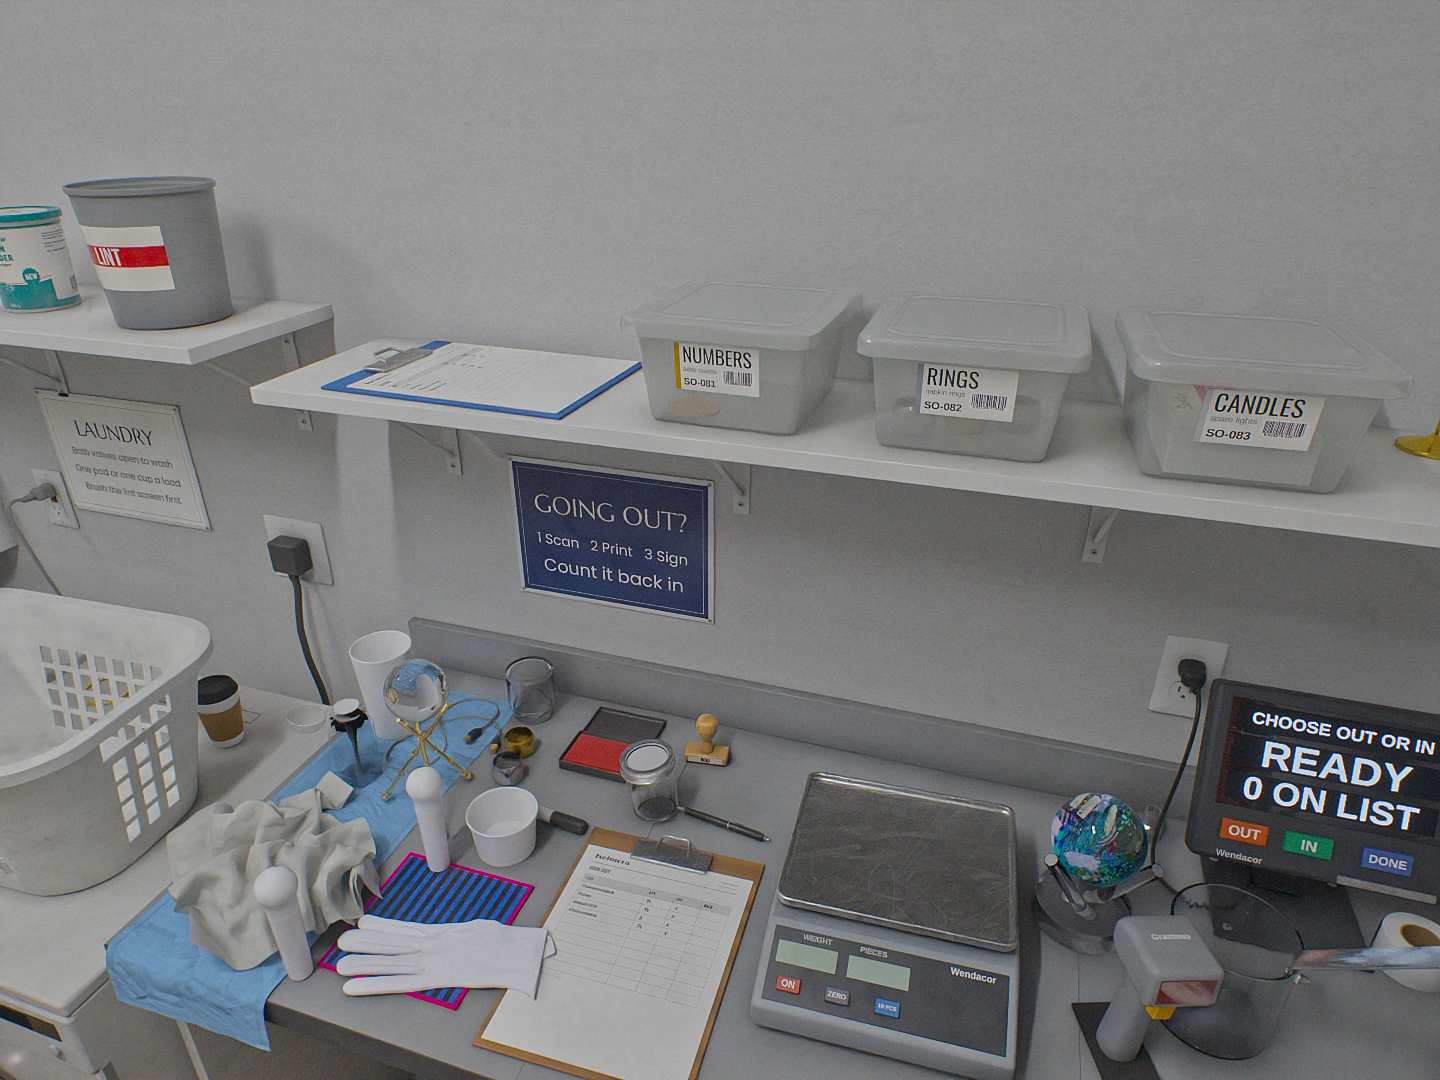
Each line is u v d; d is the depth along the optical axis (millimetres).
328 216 1265
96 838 1171
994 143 970
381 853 1177
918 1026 910
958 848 1065
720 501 1262
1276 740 1015
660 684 1412
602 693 1458
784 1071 918
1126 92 914
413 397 1054
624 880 1130
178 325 1192
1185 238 952
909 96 977
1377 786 988
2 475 1731
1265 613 1092
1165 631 1141
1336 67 854
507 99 1116
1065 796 1268
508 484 1365
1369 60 845
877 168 1017
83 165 1361
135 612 1341
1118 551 1116
